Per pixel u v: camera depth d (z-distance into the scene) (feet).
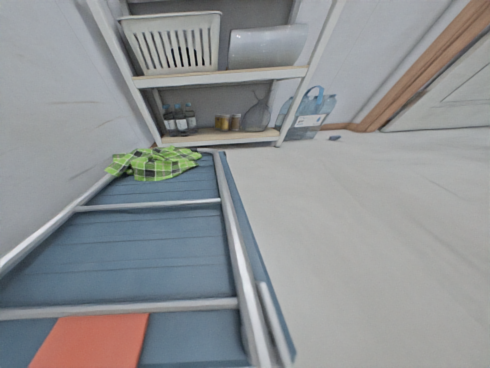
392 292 0.743
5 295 0.523
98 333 0.404
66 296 0.509
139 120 2.283
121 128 1.777
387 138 2.746
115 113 1.688
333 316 0.679
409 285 0.764
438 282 0.768
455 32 1.860
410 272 0.815
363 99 2.904
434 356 0.565
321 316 0.681
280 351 0.293
